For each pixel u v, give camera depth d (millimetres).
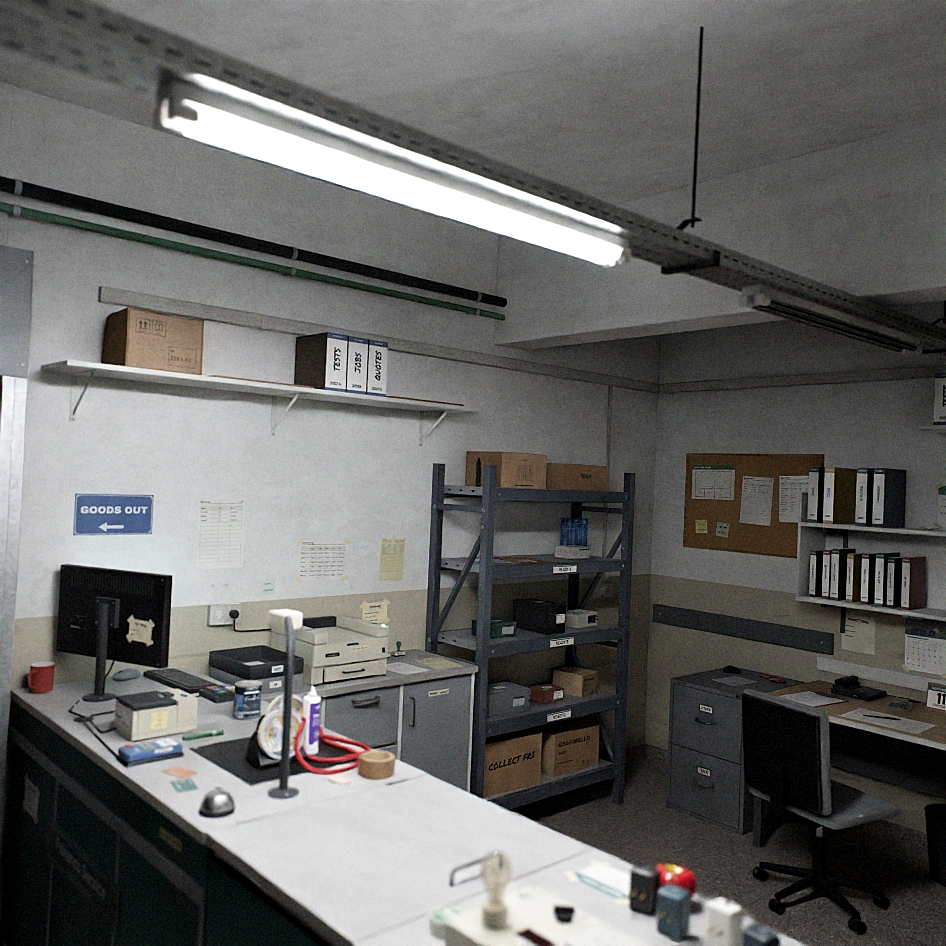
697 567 5493
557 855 1943
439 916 1602
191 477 3625
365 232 4186
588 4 2457
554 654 5139
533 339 4544
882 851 4413
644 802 4914
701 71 2821
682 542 5582
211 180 3663
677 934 1604
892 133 3218
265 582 3860
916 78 2825
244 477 3785
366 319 4198
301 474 3974
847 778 4752
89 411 3350
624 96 3019
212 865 1985
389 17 2569
